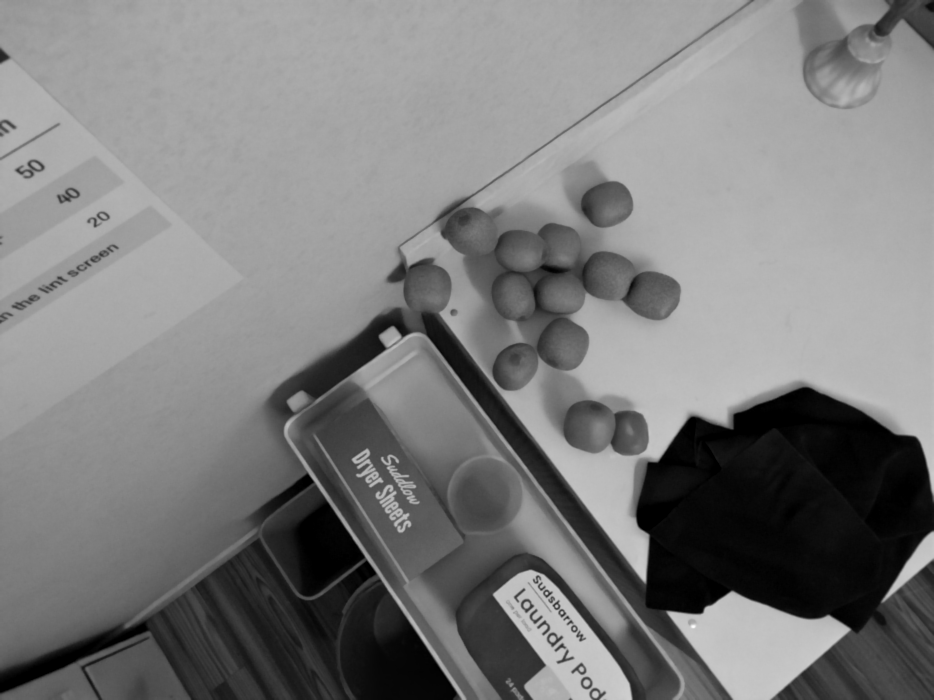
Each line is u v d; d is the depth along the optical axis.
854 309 0.666
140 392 0.533
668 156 0.702
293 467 1.149
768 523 0.606
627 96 0.650
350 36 0.344
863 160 0.701
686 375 0.652
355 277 0.616
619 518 0.623
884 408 0.645
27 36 0.240
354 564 1.248
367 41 0.355
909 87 0.719
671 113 0.713
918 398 0.647
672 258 0.678
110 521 0.759
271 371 0.682
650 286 0.632
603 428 0.597
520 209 0.689
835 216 0.687
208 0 0.274
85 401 0.488
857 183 0.695
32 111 0.264
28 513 0.593
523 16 0.431
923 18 0.713
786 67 0.724
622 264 0.631
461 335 0.660
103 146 0.300
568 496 0.724
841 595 0.581
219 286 0.469
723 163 0.700
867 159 0.701
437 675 1.364
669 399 0.647
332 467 0.657
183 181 0.355
